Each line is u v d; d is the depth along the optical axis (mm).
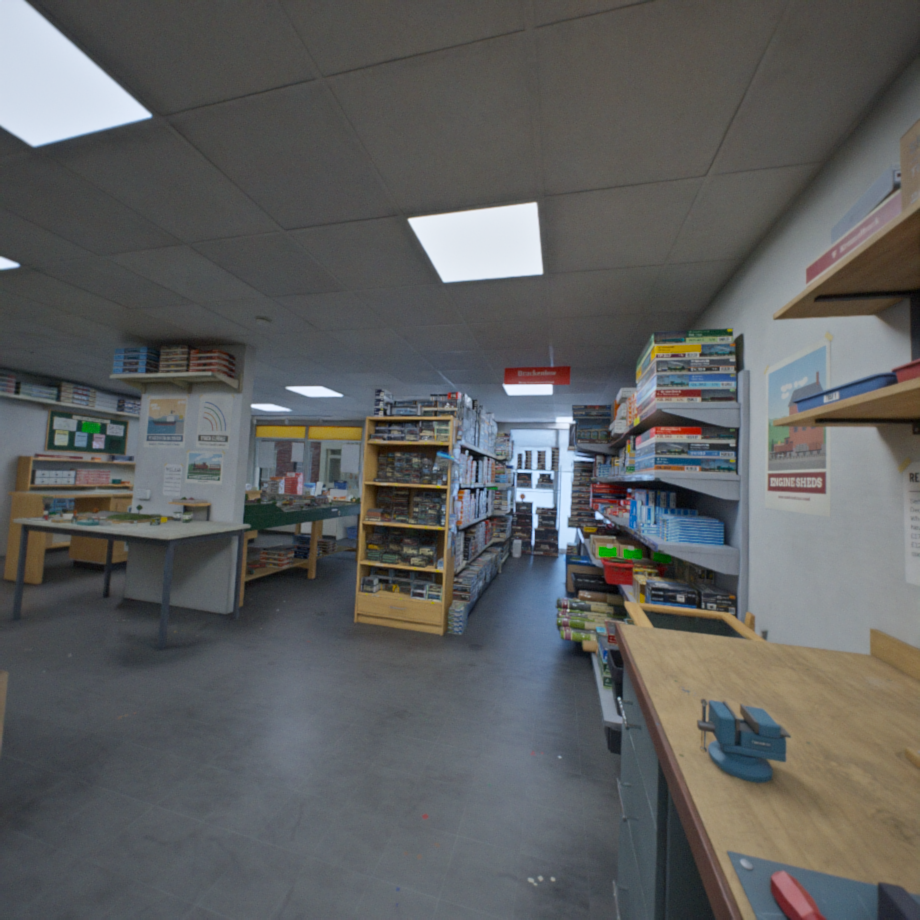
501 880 1253
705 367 1930
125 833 1349
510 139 1302
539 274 2143
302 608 3679
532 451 7161
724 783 568
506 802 1563
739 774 579
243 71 1115
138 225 1862
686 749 640
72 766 1634
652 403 2033
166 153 1423
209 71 1118
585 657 2914
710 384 1924
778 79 1068
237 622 3268
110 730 1868
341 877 1239
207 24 997
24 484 5130
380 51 1047
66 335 3550
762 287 1744
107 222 1848
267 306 2729
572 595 4521
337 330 3125
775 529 1579
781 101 1128
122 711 2017
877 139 1107
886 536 1040
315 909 1143
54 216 1817
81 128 1327
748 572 1791
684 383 1952
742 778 577
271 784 1597
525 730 2025
